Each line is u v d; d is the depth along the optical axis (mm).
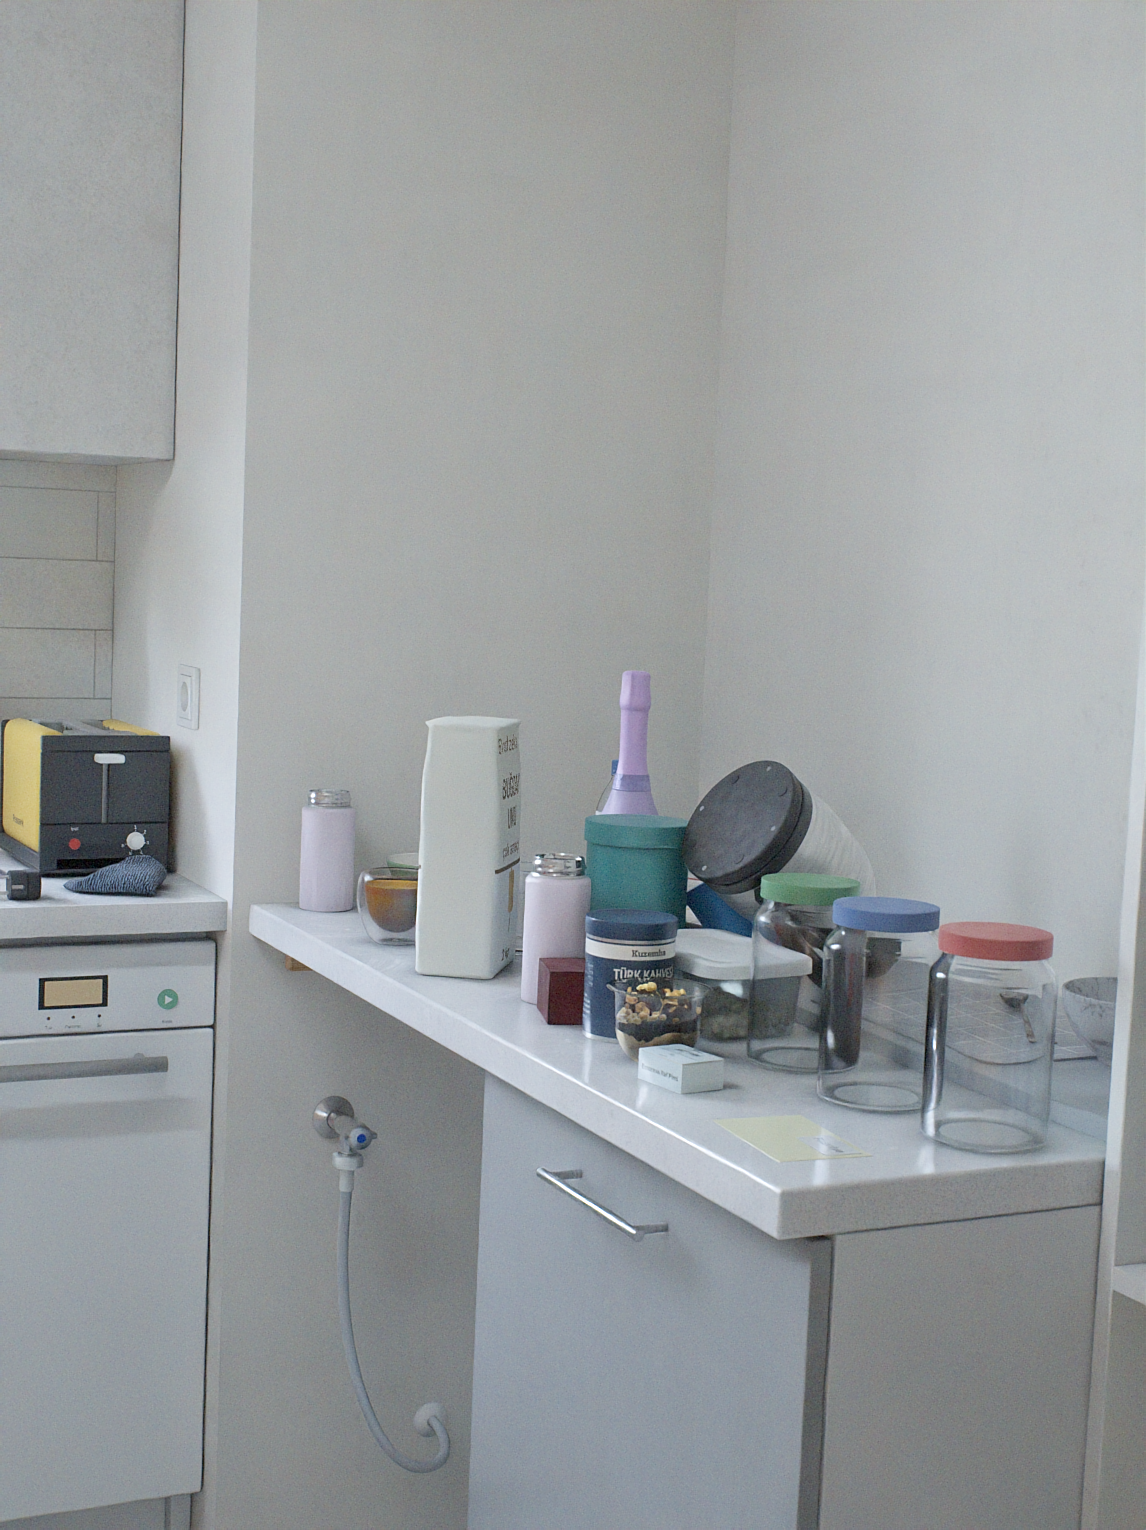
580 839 2869
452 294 2711
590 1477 1879
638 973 1971
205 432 2770
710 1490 1687
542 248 2757
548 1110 1955
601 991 1981
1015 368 2308
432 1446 2869
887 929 1751
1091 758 2197
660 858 2184
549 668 2823
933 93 2442
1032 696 2284
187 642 2850
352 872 2653
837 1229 1558
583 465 2814
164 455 2896
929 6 2448
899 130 2503
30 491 3141
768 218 2769
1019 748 2304
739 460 2838
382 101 2645
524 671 2808
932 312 2445
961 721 2398
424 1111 2812
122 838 2842
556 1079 1869
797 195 2705
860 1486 1591
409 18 2649
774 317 2757
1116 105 2159
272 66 2582
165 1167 2720
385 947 2413
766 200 2774
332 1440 2805
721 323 2880
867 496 2565
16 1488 2680
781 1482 1591
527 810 2831
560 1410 1934
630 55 2782
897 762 2511
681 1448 1730
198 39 2794
